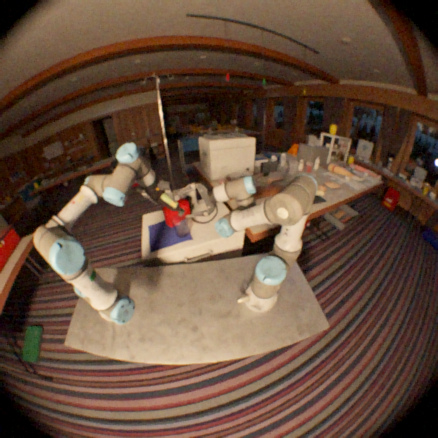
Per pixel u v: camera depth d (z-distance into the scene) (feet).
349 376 1.574
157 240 2.388
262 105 18.347
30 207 10.369
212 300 1.700
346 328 2.630
